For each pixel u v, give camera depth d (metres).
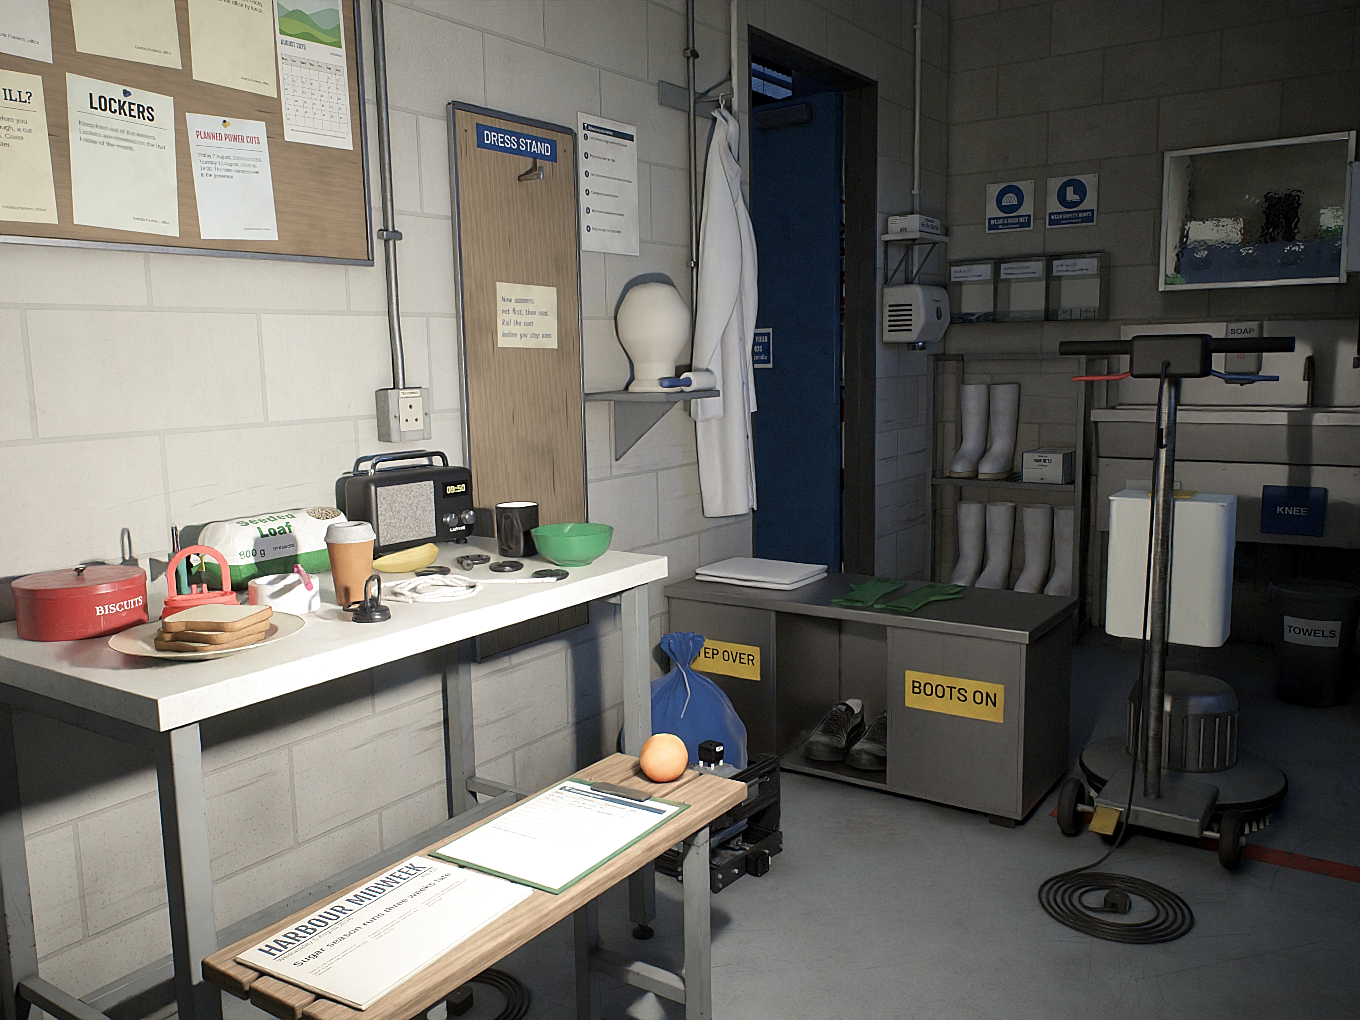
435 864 1.485
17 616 1.542
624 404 2.809
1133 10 4.089
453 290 2.353
